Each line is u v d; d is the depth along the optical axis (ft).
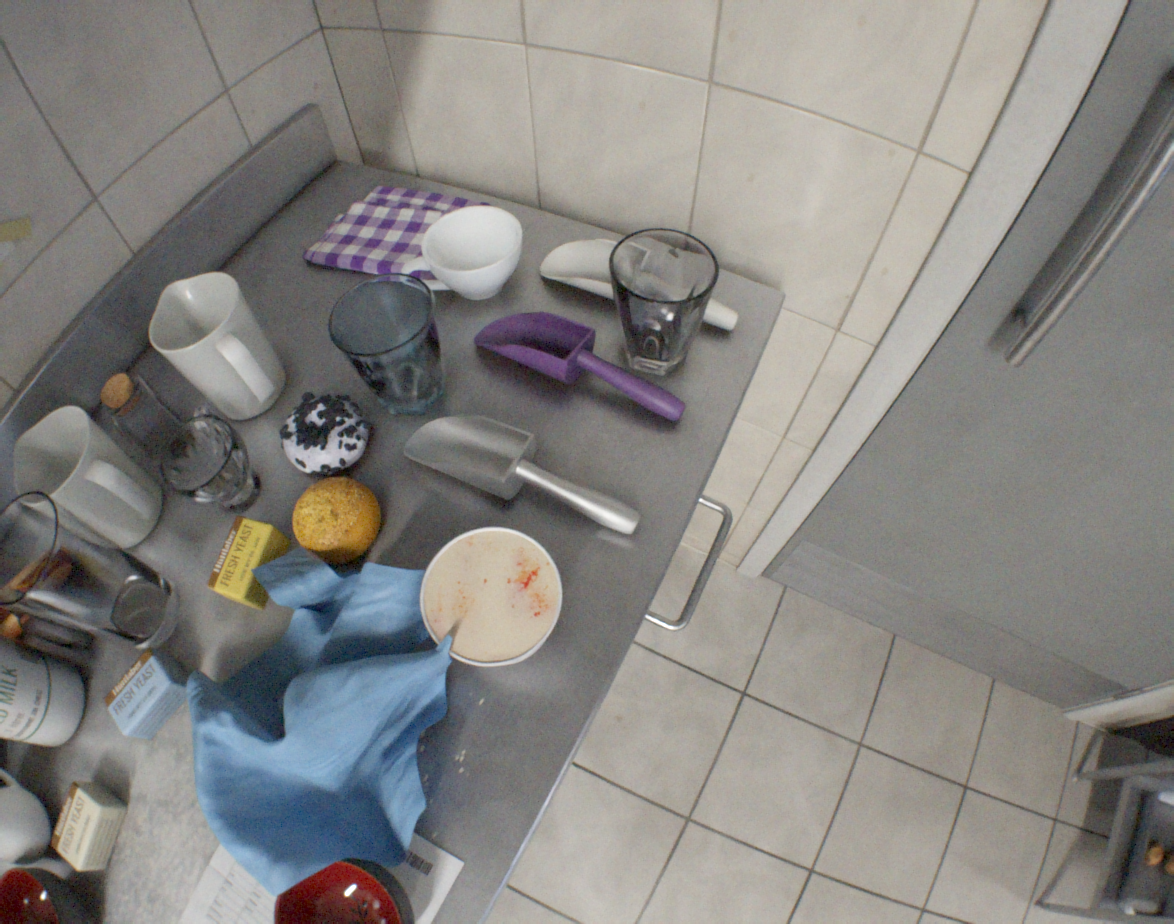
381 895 1.091
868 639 4.218
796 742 3.896
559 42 1.699
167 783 1.223
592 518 1.505
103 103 1.359
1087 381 1.707
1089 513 2.169
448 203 2.171
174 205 1.819
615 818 3.704
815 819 3.631
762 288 1.933
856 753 3.834
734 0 1.345
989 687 3.971
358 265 1.984
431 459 1.622
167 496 1.613
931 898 3.271
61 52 1.126
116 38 1.270
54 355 1.544
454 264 1.947
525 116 2.029
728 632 4.296
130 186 1.612
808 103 1.510
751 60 1.480
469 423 1.632
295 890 1.024
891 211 1.668
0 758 1.199
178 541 1.542
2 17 0.876
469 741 1.300
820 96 1.473
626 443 1.660
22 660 1.109
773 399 2.729
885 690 4.028
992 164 1.315
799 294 2.144
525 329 1.828
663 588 4.471
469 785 1.253
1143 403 1.612
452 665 1.385
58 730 1.193
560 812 3.731
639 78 1.700
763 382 2.667
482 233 1.936
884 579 3.582
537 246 2.045
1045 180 1.292
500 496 1.518
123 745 1.261
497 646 1.216
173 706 1.292
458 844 1.189
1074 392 1.776
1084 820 3.364
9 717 1.022
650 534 1.534
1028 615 3.054
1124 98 0.968
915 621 3.839
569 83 1.826
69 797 1.079
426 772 1.266
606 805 3.748
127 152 1.536
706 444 1.654
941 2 1.072
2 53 0.946
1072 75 0.992
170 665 1.309
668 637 4.294
